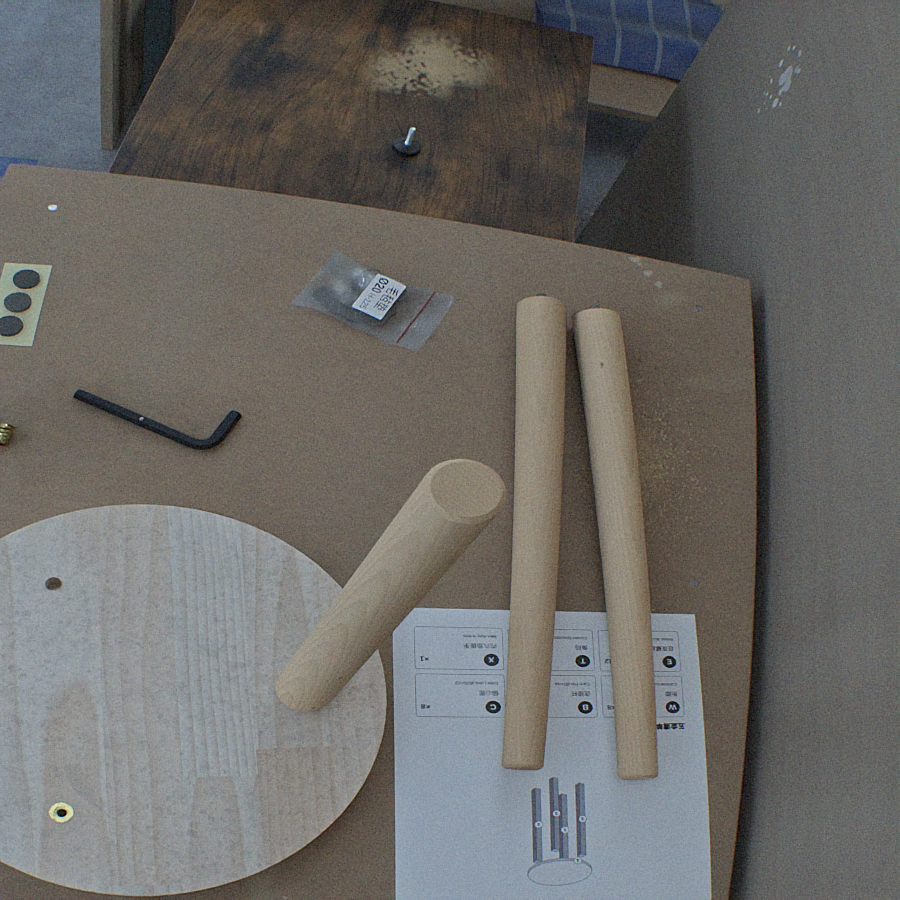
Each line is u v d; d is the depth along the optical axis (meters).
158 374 0.850
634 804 0.781
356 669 0.628
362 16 1.103
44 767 0.730
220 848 0.725
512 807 0.772
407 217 0.924
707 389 0.901
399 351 0.879
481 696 0.795
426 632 0.806
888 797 0.631
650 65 1.499
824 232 0.842
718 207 1.085
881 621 0.686
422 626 0.807
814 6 0.869
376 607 0.488
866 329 0.761
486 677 0.800
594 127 1.782
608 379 0.853
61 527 0.784
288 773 0.746
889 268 0.733
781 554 0.847
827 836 0.688
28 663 0.751
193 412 0.843
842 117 0.815
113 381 0.844
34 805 0.721
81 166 1.639
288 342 0.871
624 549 0.812
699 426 0.888
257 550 0.794
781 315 0.911
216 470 0.830
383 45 1.089
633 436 0.846
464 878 0.752
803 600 0.798
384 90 1.064
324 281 0.893
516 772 0.780
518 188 1.037
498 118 1.068
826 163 0.844
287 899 0.736
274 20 1.087
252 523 0.819
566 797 0.778
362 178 1.020
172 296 0.874
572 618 0.822
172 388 0.847
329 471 0.839
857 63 0.788
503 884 0.753
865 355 0.759
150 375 0.849
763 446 0.913
